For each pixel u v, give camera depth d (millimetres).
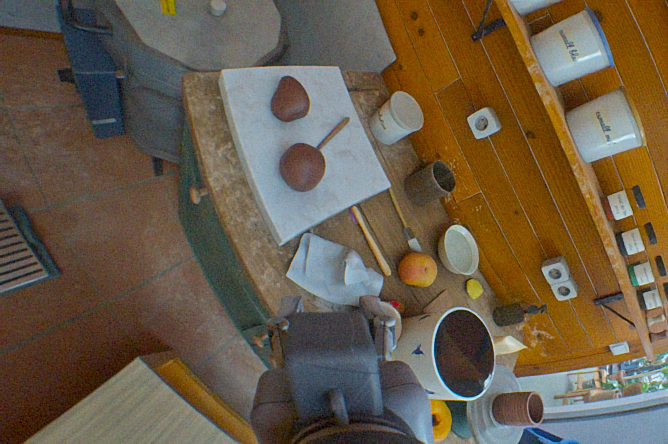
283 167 296
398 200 622
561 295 808
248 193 270
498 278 869
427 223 701
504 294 890
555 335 930
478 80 642
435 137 717
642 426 1374
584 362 1122
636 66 577
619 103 476
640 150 654
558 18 557
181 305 331
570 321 894
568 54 451
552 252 800
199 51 214
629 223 731
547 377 2529
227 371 410
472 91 655
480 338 490
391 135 598
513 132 683
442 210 782
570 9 545
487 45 603
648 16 524
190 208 304
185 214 321
